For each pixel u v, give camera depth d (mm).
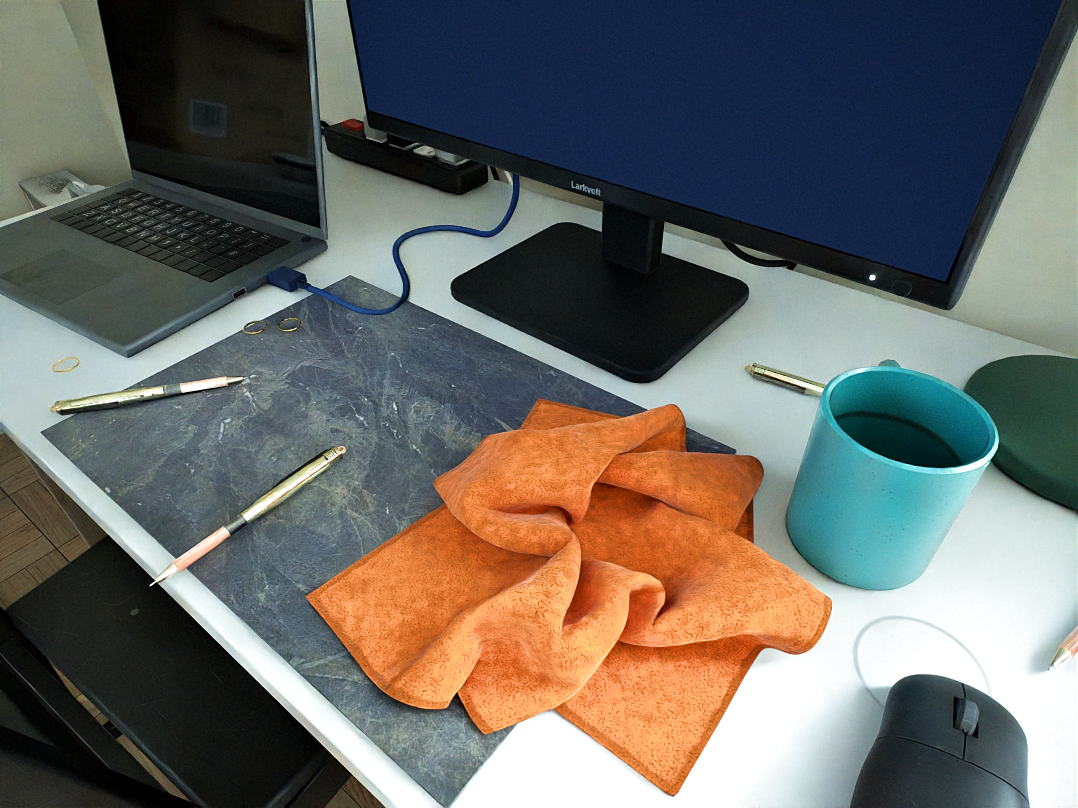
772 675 336
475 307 588
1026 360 500
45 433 474
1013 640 349
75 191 1275
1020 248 564
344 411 489
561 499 384
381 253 680
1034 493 426
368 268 656
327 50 961
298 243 670
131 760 610
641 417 428
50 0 1368
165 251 658
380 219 740
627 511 411
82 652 667
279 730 607
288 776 577
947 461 367
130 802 414
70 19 1392
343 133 853
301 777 581
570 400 495
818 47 372
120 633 683
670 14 415
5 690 454
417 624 353
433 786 295
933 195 373
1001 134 339
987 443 326
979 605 365
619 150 489
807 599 324
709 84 422
